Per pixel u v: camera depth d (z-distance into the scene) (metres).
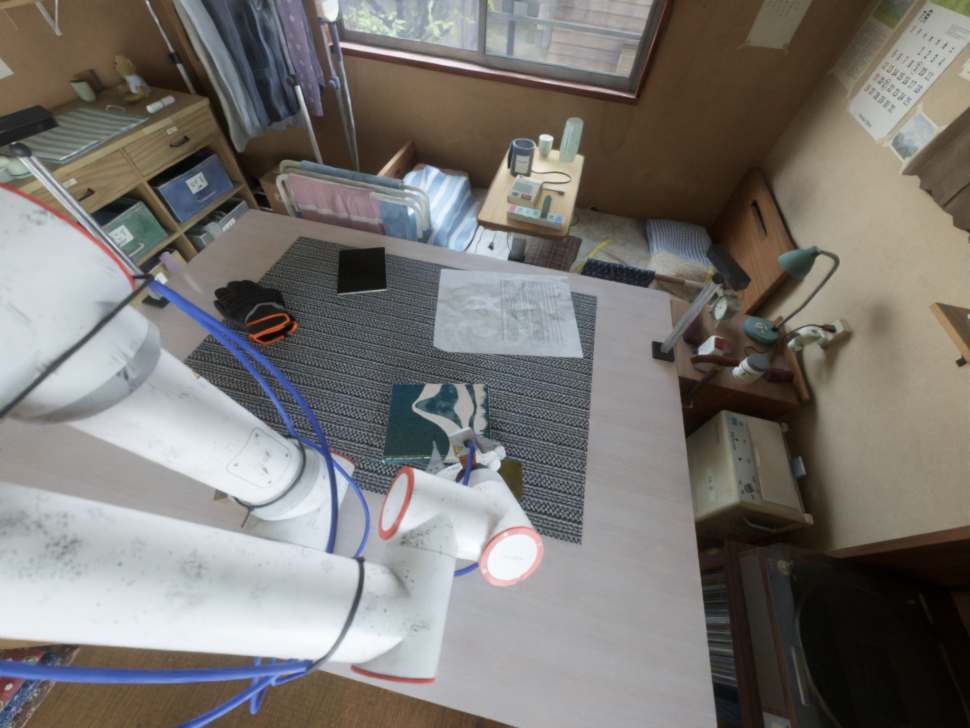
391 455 0.754
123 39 1.892
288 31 1.689
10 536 0.197
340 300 1.043
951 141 0.927
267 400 0.839
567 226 1.487
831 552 0.757
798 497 1.075
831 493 1.082
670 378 0.966
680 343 1.344
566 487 0.771
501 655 0.598
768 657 0.684
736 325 1.423
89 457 0.735
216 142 2.055
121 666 1.170
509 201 1.558
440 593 0.345
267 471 0.447
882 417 0.988
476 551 0.400
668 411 0.904
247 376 0.873
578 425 0.861
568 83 1.883
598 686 0.584
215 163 2.046
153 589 0.224
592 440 0.841
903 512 0.883
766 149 1.881
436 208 1.893
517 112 2.022
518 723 0.552
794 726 0.608
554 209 1.565
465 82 1.969
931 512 0.827
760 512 1.041
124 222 1.672
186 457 0.363
